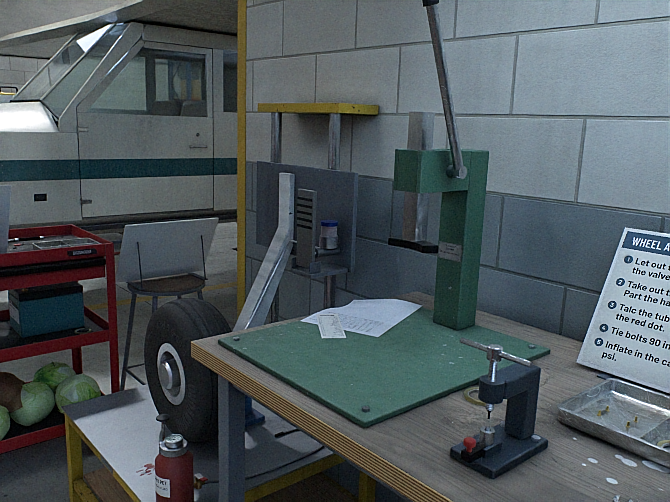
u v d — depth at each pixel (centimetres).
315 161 220.1
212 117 423.2
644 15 129.9
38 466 244.4
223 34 417.5
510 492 83.9
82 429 195.4
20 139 347.5
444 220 145.4
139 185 397.7
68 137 364.1
